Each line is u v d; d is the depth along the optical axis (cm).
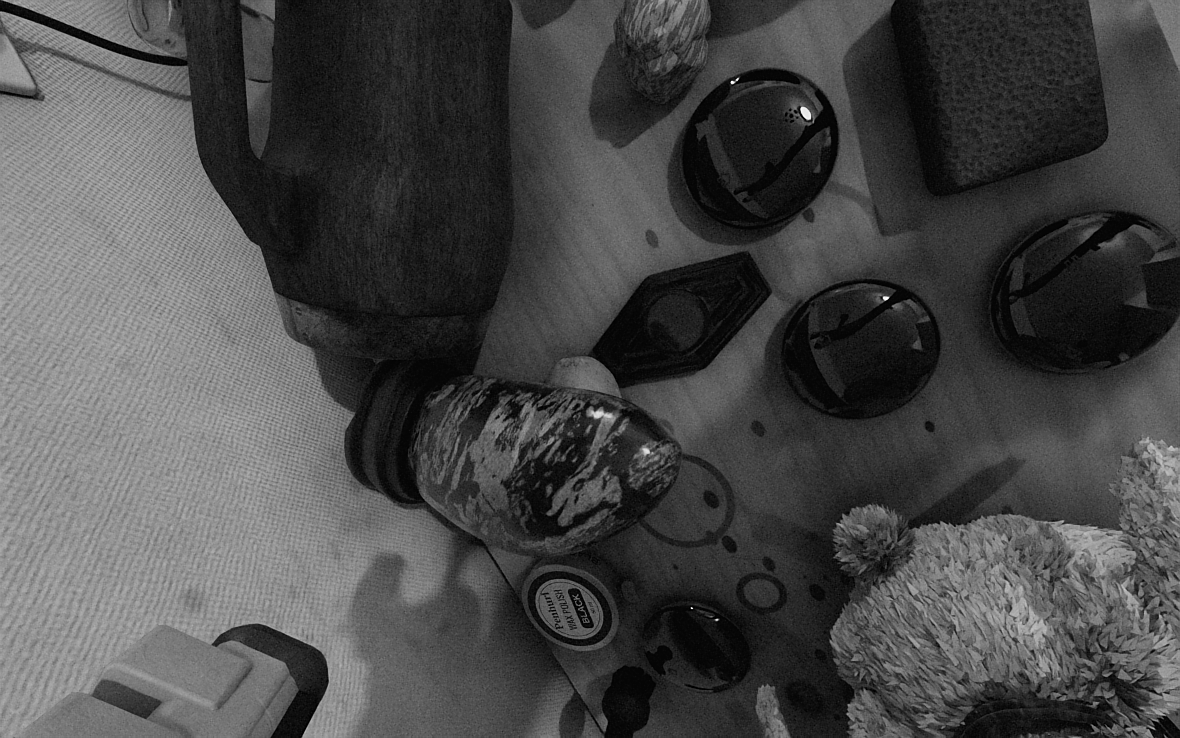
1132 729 14.4
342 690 26.7
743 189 23.7
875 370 23.9
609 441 19.9
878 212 23.8
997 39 18.2
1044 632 17.8
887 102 22.4
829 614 30.7
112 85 30.3
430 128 19.7
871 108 22.7
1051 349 21.5
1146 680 15.5
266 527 27.2
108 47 28.6
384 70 18.4
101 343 24.1
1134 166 20.1
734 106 22.8
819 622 31.0
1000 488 25.4
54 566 19.2
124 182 28.5
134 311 26.1
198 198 32.4
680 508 32.0
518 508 21.0
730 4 23.3
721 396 29.0
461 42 19.6
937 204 22.9
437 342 23.4
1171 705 15.3
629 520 20.4
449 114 20.0
